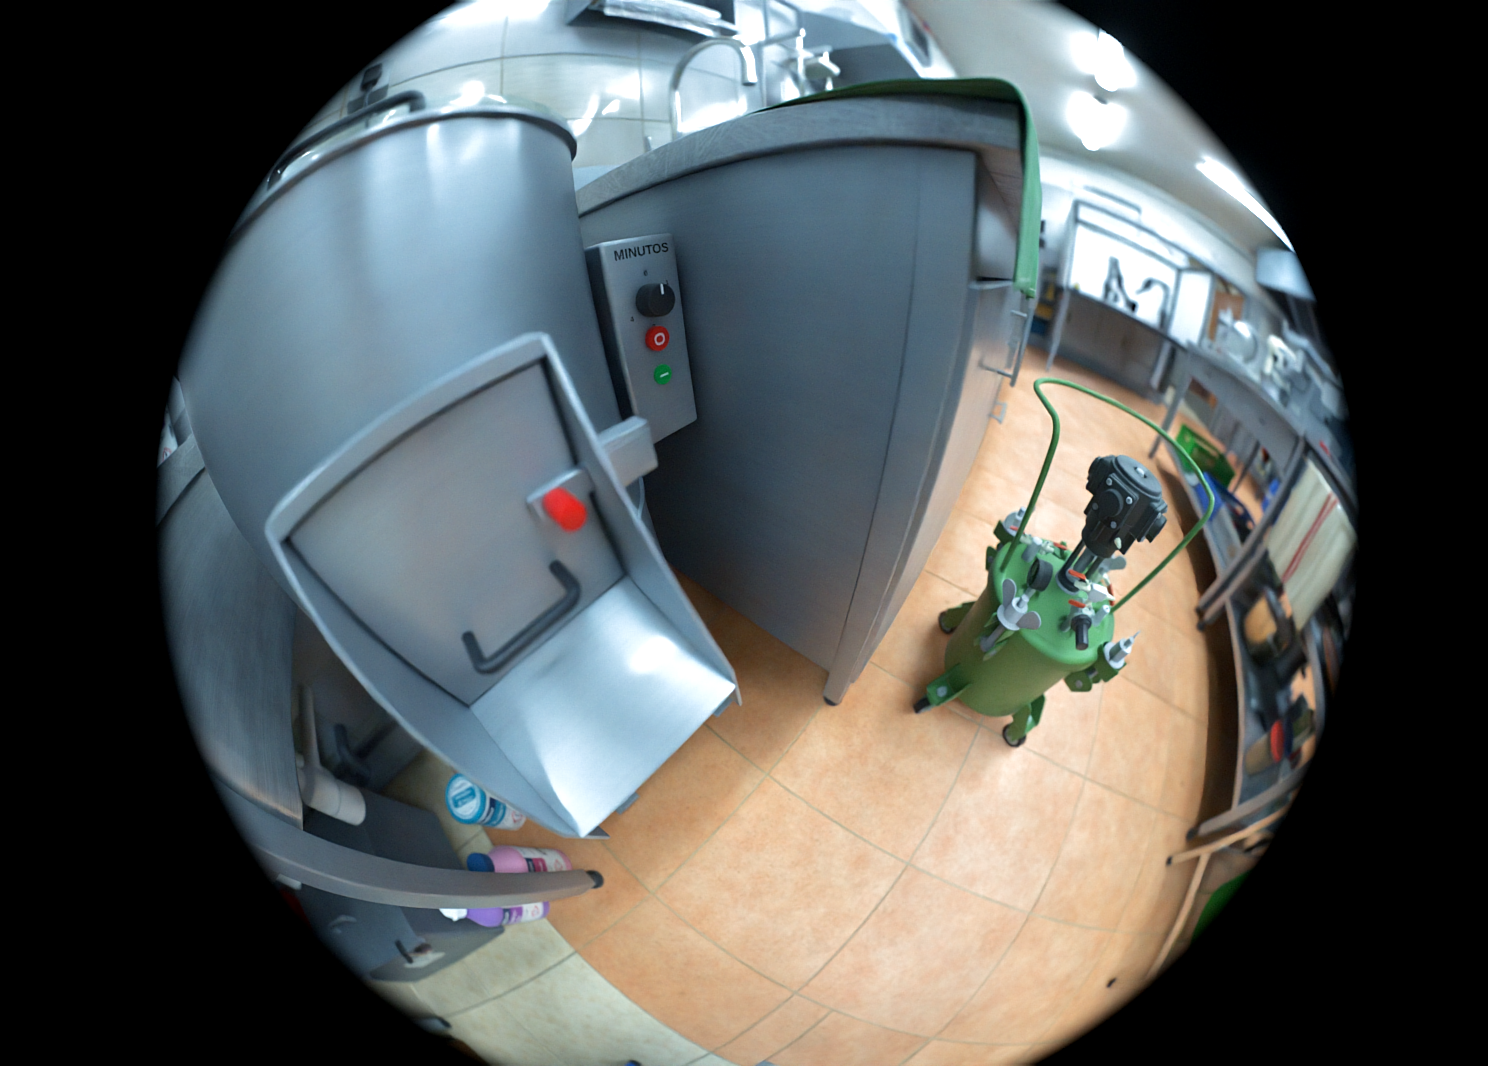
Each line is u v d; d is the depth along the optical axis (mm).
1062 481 1248
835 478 357
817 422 330
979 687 551
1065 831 397
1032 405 1825
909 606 881
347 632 98
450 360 125
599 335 270
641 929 365
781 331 294
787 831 525
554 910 362
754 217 233
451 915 171
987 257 206
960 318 192
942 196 145
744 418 392
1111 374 2578
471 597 176
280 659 124
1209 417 2001
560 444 192
